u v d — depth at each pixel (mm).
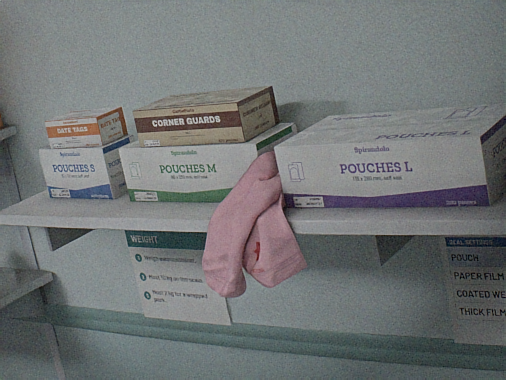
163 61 1684
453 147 1150
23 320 2084
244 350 1713
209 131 1416
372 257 1507
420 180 1186
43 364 2084
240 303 1695
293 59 1521
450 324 1443
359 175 1240
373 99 1448
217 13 1592
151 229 1424
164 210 1449
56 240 1676
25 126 1943
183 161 1451
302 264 1269
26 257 2024
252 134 1398
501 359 1392
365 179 1235
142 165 1507
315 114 1517
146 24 1690
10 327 2127
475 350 1417
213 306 1728
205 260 1340
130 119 1761
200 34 1622
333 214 1250
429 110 1322
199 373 1795
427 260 1447
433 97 1386
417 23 1378
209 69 1626
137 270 1827
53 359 2057
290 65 1526
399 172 1203
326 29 1473
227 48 1594
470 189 1147
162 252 1776
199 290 1740
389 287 1498
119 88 1762
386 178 1216
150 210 1466
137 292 1849
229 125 1392
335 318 1575
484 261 1381
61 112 1869
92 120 1583
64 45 1825
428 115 1294
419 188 1190
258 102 1419
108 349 1939
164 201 1494
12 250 2058
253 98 1410
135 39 1713
